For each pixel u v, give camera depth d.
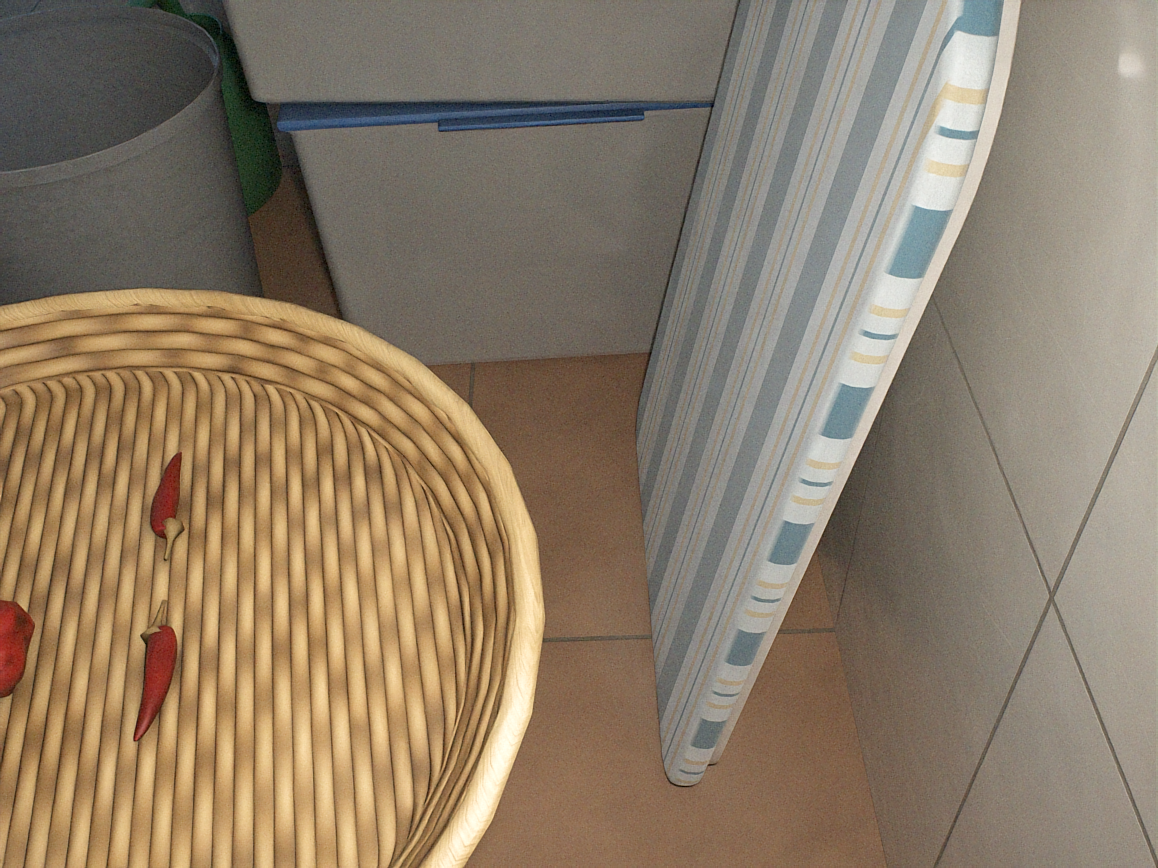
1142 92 0.321
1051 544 0.396
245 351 0.478
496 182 0.959
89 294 0.481
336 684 0.375
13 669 0.368
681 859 0.643
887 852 0.634
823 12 0.491
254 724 0.366
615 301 1.004
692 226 0.728
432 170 0.957
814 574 0.783
